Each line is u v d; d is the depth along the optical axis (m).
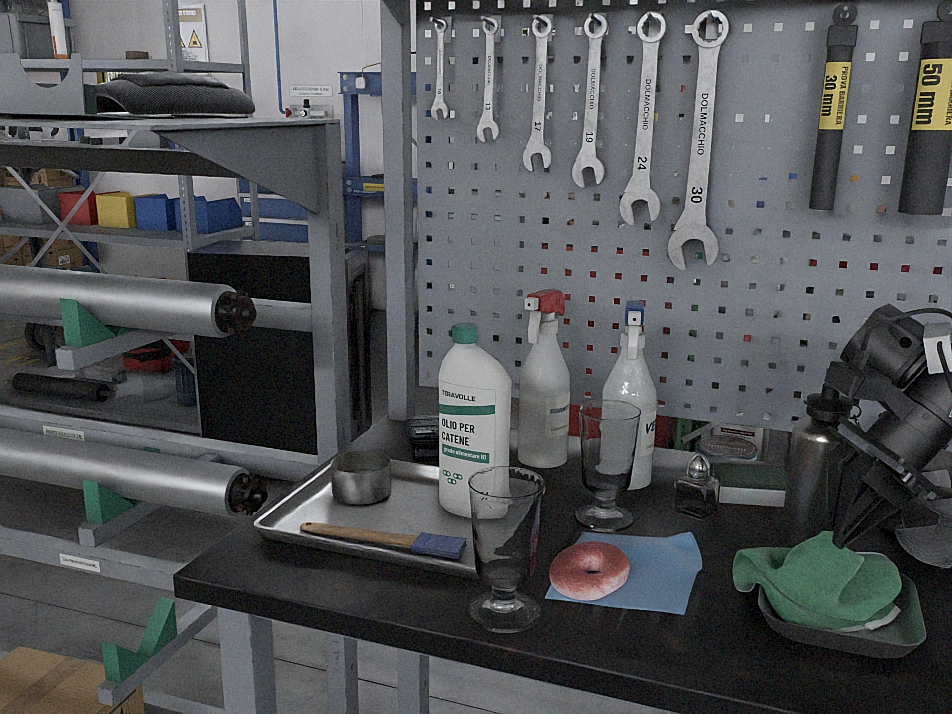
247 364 3.207
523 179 1.324
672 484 1.249
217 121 1.200
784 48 1.161
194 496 1.321
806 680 0.831
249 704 1.062
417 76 1.339
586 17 1.235
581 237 1.317
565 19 1.245
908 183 1.093
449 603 0.949
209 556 1.042
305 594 0.964
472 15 1.288
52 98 1.136
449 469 1.126
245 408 3.256
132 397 3.854
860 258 1.195
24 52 3.457
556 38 1.256
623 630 0.904
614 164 1.273
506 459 1.114
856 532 0.923
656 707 0.834
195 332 1.258
